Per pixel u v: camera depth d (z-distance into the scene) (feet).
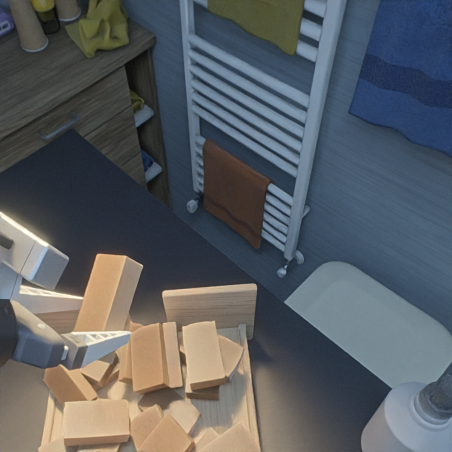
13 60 4.660
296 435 2.411
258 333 2.759
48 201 3.517
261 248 5.529
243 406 2.356
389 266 4.101
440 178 3.273
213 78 4.123
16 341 1.038
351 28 3.168
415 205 3.540
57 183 3.620
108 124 4.988
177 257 3.131
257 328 2.779
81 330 1.444
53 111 4.433
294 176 3.998
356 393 2.512
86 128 4.808
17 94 4.364
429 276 3.834
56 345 1.065
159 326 2.331
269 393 2.547
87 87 4.563
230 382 2.434
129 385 2.469
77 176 3.648
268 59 3.822
